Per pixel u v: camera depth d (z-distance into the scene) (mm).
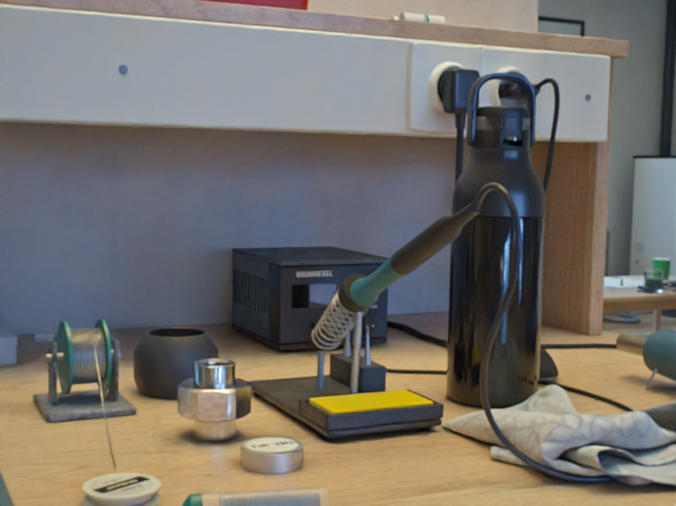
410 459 621
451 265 770
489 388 749
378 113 940
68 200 1044
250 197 1132
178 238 1100
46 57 804
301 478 579
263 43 884
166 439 654
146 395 770
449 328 775
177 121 856
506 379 748
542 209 753
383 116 943
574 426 585
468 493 559
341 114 923
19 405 736
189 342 767
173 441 650
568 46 1036
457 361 763
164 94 849
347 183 1185
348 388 771
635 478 573
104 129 1054
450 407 757
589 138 1052
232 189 1122
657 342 826
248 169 1128
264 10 886
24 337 1013
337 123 922
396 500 545
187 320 1113
